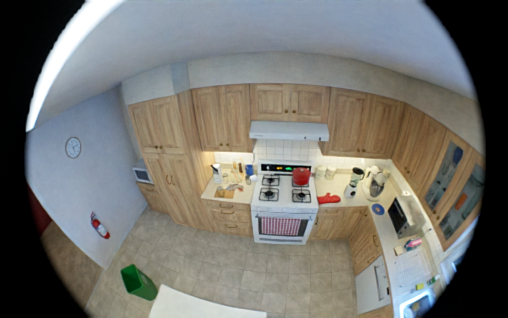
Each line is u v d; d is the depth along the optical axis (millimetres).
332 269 1771
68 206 1047
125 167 2370
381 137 1491
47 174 730
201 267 1922
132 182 2549
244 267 1954
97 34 121
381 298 761
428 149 885
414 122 1084
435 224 654
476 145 286
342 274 1661
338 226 1928
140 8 122
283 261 2007
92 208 1523
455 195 485
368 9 144
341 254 1950
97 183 1694
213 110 1665
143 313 1051
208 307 835
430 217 745
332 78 1289
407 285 637
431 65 270
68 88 303
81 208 1295
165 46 470
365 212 1710
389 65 801
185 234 2417
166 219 2665
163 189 2042
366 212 1683
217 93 1554
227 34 490
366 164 2041
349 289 1424
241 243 2309
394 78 1104
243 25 380
